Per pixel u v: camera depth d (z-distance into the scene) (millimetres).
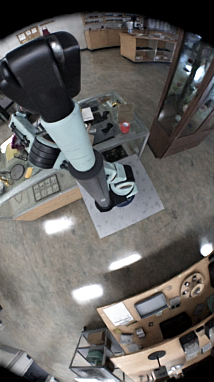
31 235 1678
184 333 560
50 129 81
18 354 1196
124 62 2146
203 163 1595
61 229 1650
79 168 157
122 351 1119
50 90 51
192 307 891
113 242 1569
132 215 723
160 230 1535
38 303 1515
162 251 1493
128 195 558
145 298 979
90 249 1581
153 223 1556
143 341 874
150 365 503
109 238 1581
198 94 516
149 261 1491
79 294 1501
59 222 1666
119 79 2002
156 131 1311
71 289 1520
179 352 502
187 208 1536
